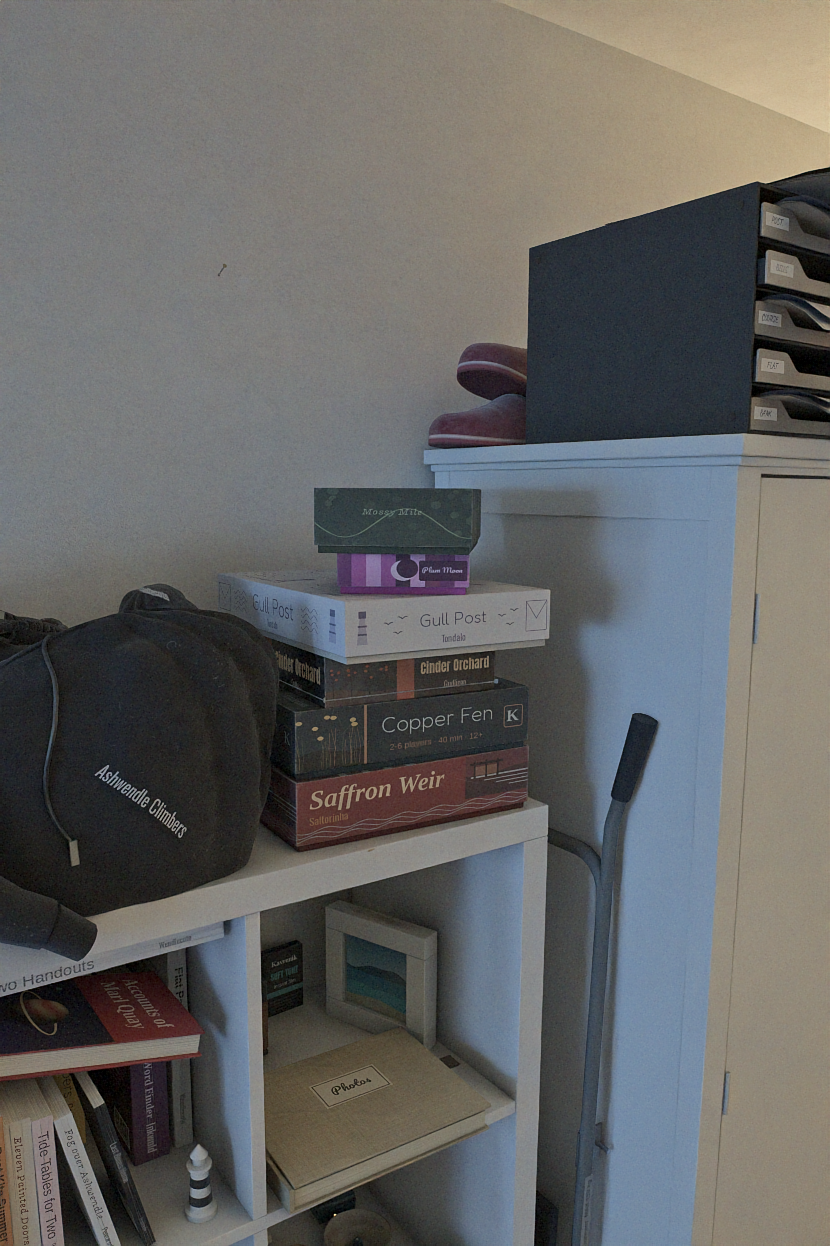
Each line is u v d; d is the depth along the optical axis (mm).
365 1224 1396
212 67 1204
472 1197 1257
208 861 896
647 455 1087
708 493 1048
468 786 1074
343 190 1331
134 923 851
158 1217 966
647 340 1101
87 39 1114
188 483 1253
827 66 1641
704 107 1729
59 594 1175
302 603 996
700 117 1725
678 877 1130
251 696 934
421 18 1369
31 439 1134
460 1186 1278
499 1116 1152
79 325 1150
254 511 1312
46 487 1151
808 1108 1264
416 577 973
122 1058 904
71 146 1119
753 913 1130
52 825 816
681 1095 1138
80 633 848
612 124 1604
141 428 1209
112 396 1183
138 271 1183
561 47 1523
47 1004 943
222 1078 1001
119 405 1189
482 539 1386
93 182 1139
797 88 1736
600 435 1173
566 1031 1313
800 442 1037
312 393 1341
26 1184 851
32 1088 894
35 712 808
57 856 811
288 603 1028
